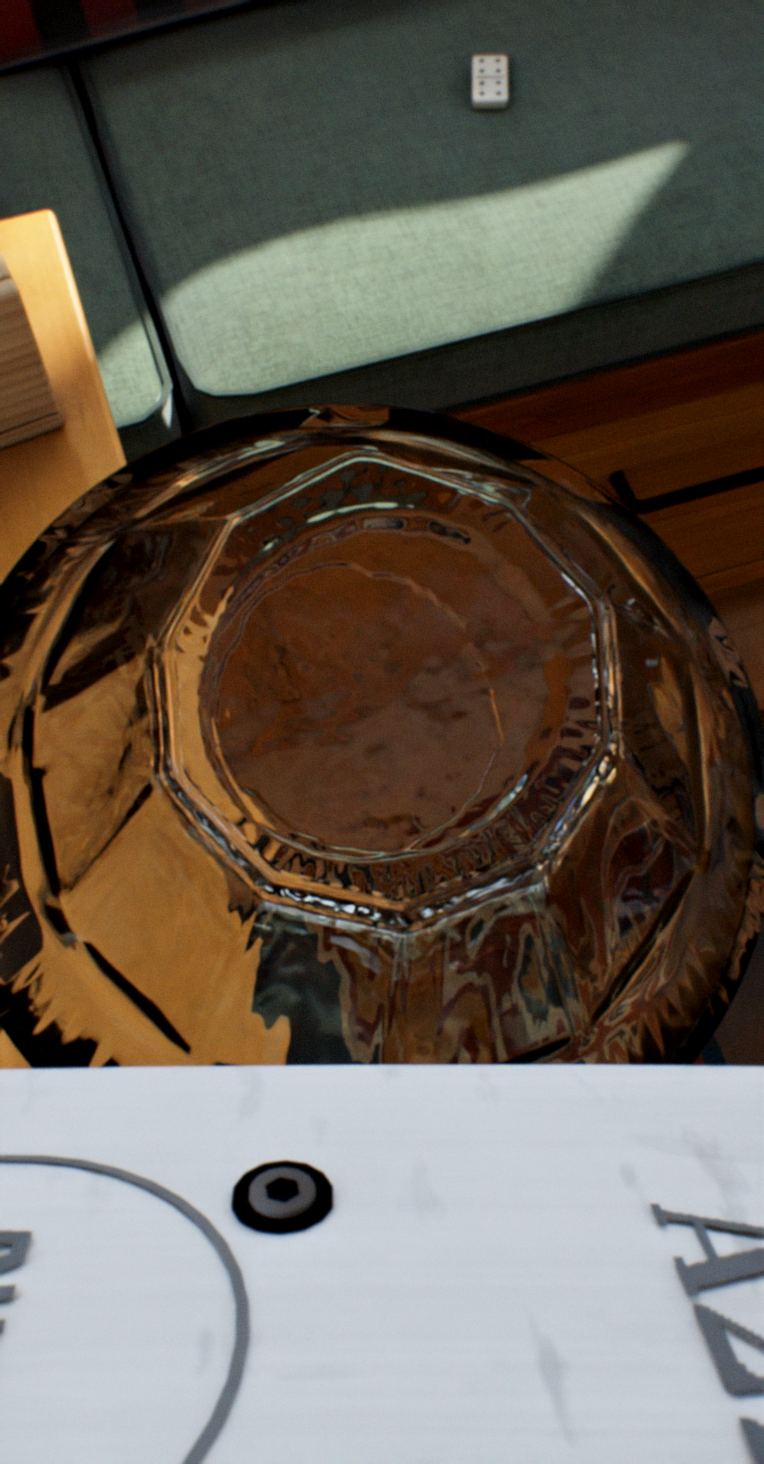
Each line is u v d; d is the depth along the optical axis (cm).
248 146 88.3
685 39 92.6
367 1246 6.5
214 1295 6.2
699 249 81.9
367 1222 6.7
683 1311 6.1
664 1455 5.3
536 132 87.9
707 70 90.5
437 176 85.8
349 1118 7.7
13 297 33.7
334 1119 7.7
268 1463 5.3
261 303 80.5
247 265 82.4
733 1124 7.7
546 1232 6.7
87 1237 6.7
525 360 82.2
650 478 99.3
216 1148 7.4
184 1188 7.0
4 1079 8.3
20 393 36.2
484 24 94.0
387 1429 5.4
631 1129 7.6
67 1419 5.5
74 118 92.2
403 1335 5.9
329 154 87.3
